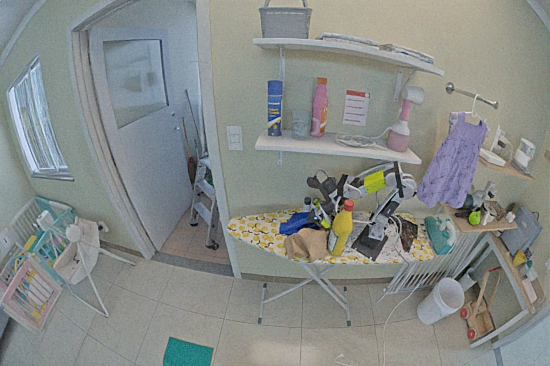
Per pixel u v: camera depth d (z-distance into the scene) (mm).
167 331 1153
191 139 2570
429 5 402
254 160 952
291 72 701
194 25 1994
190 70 2216
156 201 1730
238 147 911
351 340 1127
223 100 794
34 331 574
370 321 1232
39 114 892
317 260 754
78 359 685
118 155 1201
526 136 536
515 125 543
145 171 1535
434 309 1004
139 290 1407
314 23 573
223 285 1552
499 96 506
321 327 1243
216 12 569
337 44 465
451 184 672
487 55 418
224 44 652
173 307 1333
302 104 773
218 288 1525
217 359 1030
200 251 1842
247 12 568
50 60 594
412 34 511
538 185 564
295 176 979
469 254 1240
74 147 1010
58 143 1001
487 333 748
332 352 1069
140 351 962
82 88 775
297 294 1493
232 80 741
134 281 1472
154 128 1569
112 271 1511
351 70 662
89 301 1176
